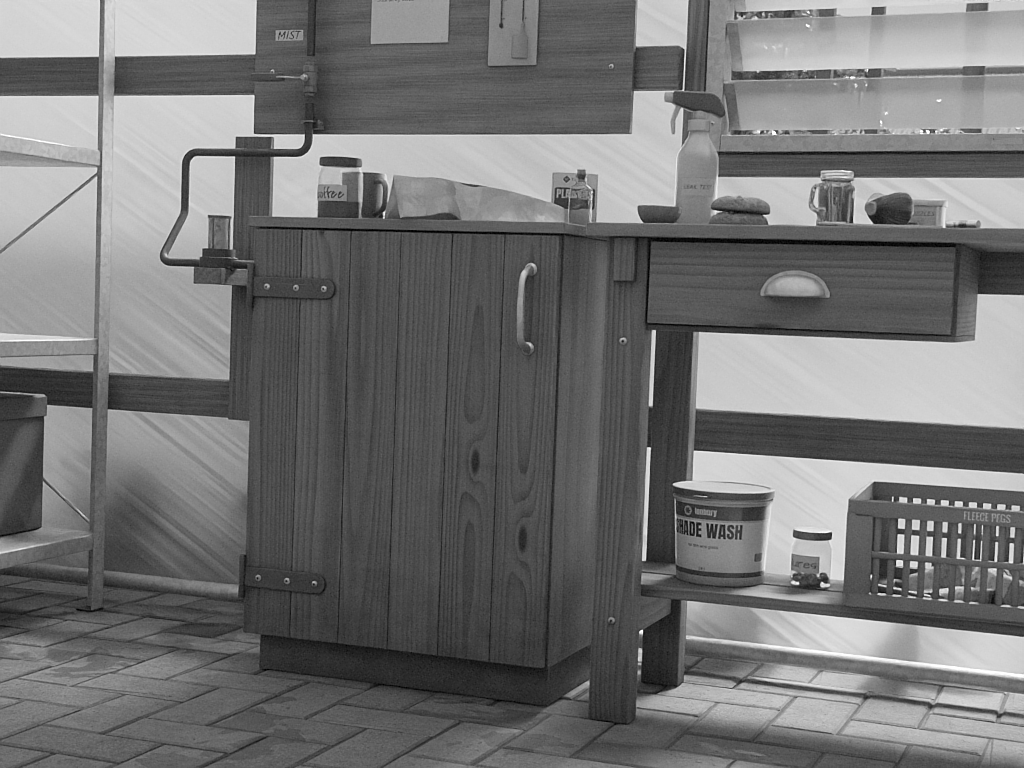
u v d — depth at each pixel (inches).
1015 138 108.39
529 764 93.42
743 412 114.52
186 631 125.75
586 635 112.14
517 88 119.02
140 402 132.56
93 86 132.94
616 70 116.24
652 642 113.74
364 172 116.06
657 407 112.94
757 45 115.40
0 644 119.66
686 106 107.25
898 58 112.73
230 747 94.55
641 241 101.03
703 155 106.56
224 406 129.73
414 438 107.10
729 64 116.66
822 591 103.82
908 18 110.55
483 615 105.80
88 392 134.34
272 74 123.05
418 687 109.88
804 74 783.05
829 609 99.63
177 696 105.99
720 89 115.44
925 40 111.23
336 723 101.04
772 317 97.94
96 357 132.37
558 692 108.57
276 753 93.88
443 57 121.05
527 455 104.24
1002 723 107.48
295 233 109.70
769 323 98.02
